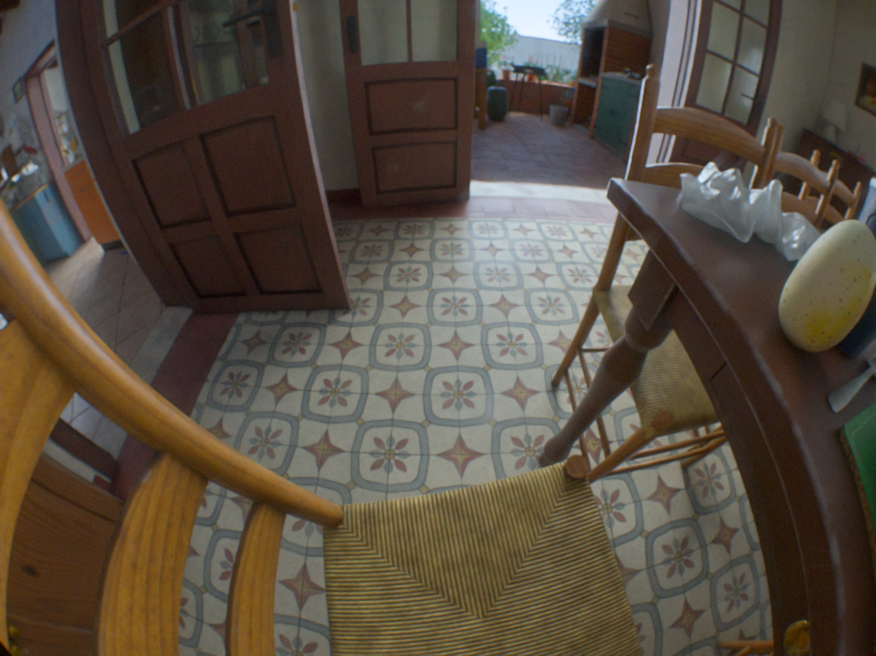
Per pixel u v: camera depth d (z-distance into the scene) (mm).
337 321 1192
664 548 563
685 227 240
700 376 258
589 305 706
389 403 941
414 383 995
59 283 1483
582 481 370
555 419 891
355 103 1399
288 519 663
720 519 576
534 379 999
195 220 905
